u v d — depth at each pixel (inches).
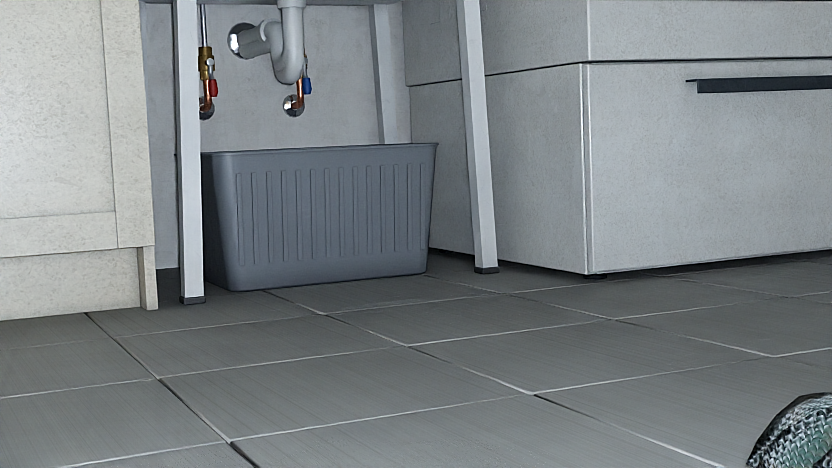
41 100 64.91
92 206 66.48
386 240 78.64
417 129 94.04
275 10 94.22
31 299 67.75
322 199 76.16
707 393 41.62
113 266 69.62
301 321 62.13
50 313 68.26
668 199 73.25
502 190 81.26
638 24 70.99
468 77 77.52
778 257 81.26
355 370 48.40
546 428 37.70
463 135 86.30
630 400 41.05
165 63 90.73
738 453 33.98
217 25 92.28
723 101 74.56
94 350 56.02
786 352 48.30
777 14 75.53
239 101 93.46
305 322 61.72
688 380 43.84
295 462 35.02
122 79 66.41
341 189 76.54
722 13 73.64
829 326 53.92
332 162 76.03
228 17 92.61
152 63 90.31
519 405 40.99
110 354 54.73
